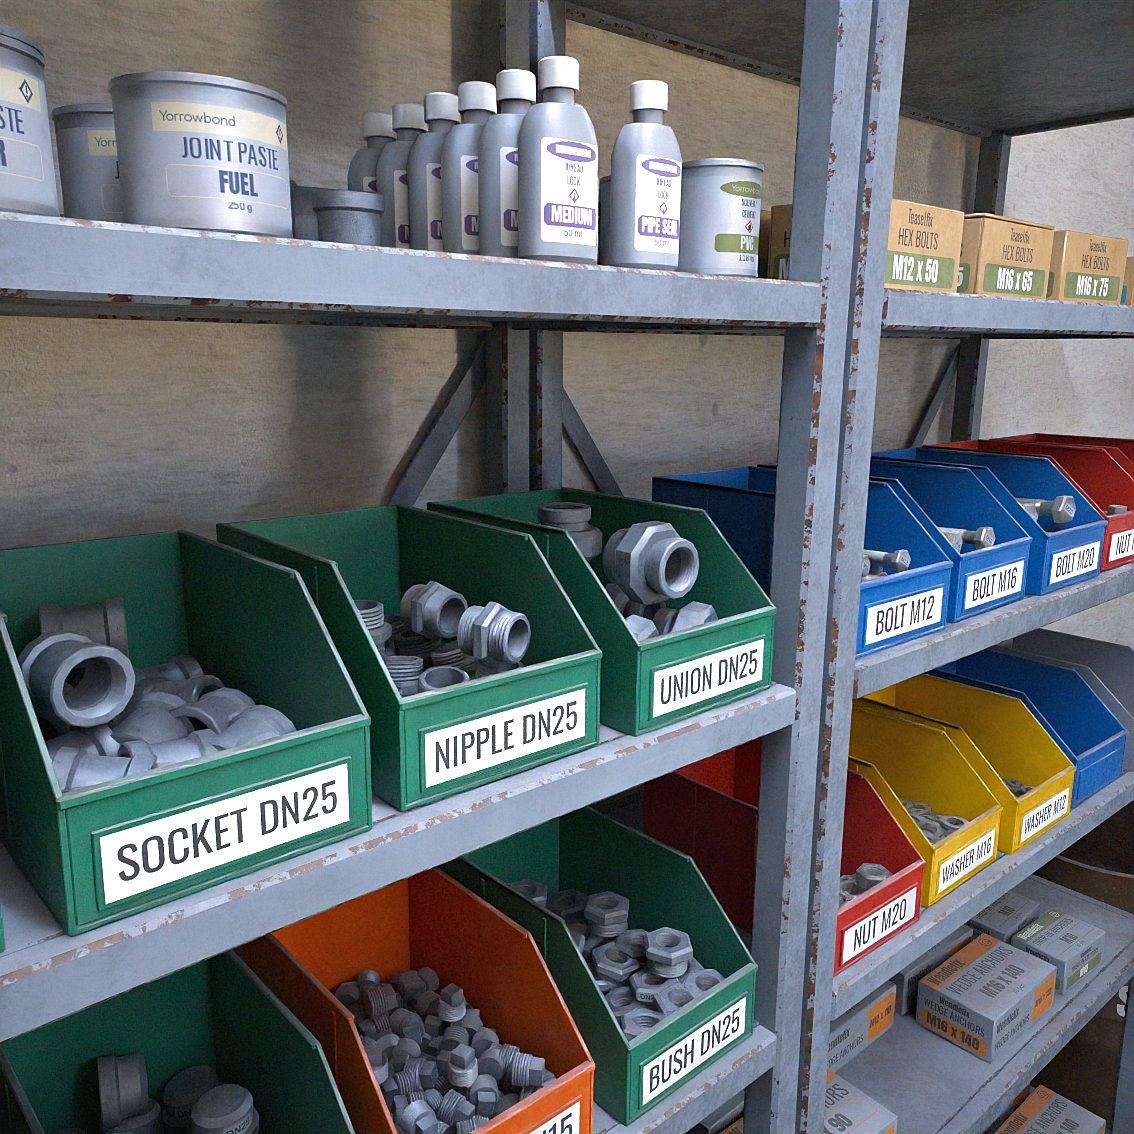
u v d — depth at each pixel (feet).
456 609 2.354
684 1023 2.503
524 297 1.745
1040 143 5.653
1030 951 4.594
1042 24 3.433
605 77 3.517
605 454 3.823
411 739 1.820
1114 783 4.350
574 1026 2.348
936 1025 4.230
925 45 3.657
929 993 4.234
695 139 3.860
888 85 2.344
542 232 1.873
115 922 1.489
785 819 2.617
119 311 2.481
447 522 2.462
